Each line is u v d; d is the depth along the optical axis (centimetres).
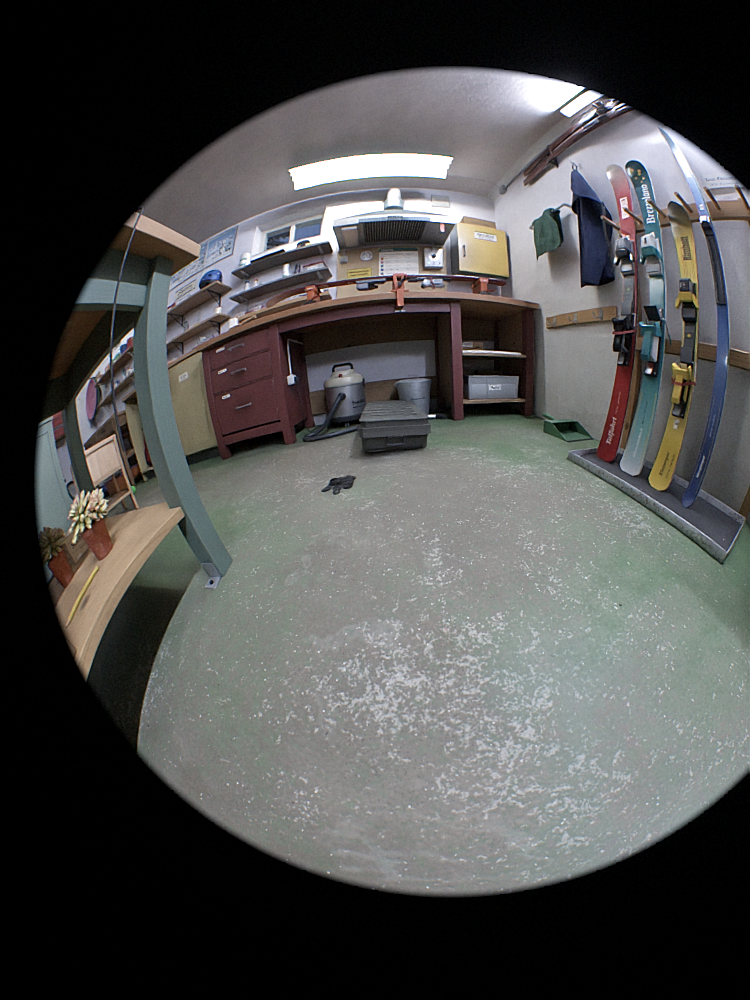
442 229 106.6
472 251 130.1
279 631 27.2
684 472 66.3
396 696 21.2
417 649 27.8
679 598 27.1
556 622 30.1
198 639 19.5
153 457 20.2
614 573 36.8
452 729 17.3
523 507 60.0
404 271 142.8
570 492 65.6
